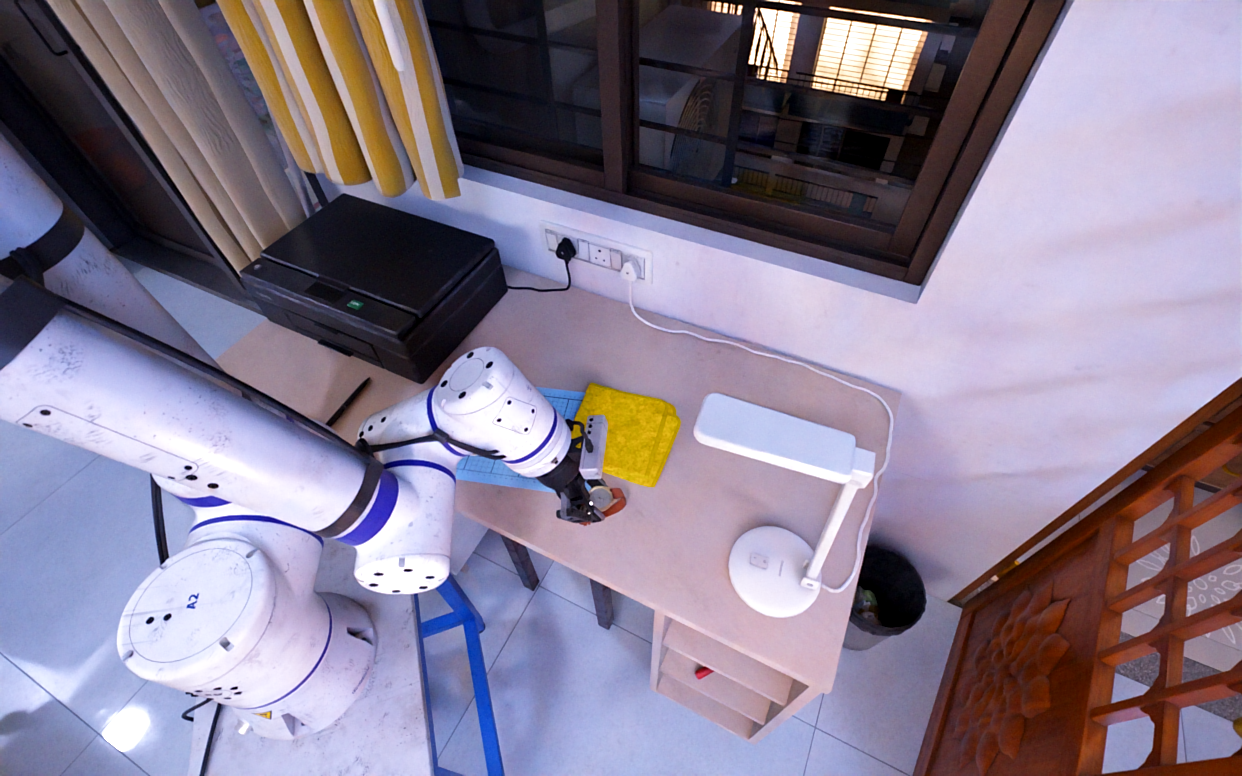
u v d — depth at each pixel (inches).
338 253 45.03
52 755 54.13
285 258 44.78
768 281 41.28
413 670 33.12
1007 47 28.22
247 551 26.19
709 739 53.87
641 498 37.41
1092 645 35.08
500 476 38.56
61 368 15.11
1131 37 23.69
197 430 17.70
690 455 39.43
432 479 25.89
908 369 41.29
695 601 33.12
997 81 28.27
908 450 47.33
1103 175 27.57
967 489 47.50
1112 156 26.87
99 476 73.63
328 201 59.70
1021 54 27.09
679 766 52.57
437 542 24.42
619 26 35.12
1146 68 24.16
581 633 60.16
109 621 61.95
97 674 58.58
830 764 52.43
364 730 31.25
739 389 43.03
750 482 38.00
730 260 41.47
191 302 94.64
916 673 57.09
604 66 37.24
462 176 48.22
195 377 18.31
